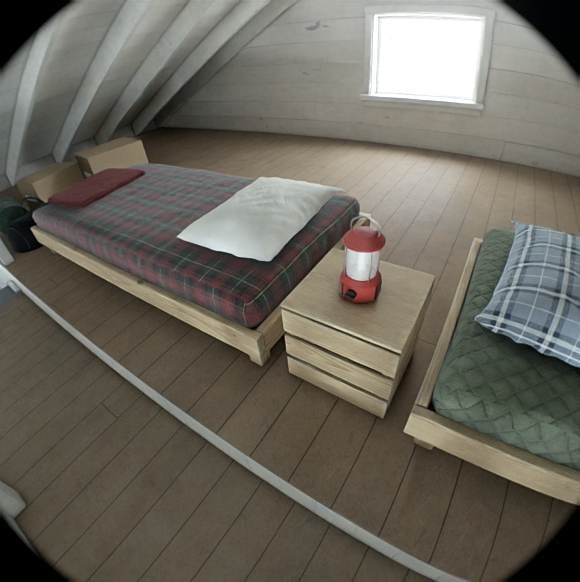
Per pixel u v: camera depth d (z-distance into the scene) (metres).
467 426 0.743
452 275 1.512
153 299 1.314
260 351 1.064
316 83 3.222
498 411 0.674
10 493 0.989
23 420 1.342
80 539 0.961
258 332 1.052
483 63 2.311
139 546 0.954
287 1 2.794
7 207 2.170
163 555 0.933
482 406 0.692
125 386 1.470
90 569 0.882
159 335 1.360
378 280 0.870
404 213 2.022
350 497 0.829
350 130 3.340
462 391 0.713
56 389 1.475
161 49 2.668
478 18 2.185
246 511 1.035
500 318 0.746
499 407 0.672
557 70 2.009
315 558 0.911
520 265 0.857
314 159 2.965
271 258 1.073
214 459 1.184
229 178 1.816
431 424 0.767
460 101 2.587
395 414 1.005
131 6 1.810
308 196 1.307
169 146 3.852
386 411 1.001
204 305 1.156
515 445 0.685
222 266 1.144
